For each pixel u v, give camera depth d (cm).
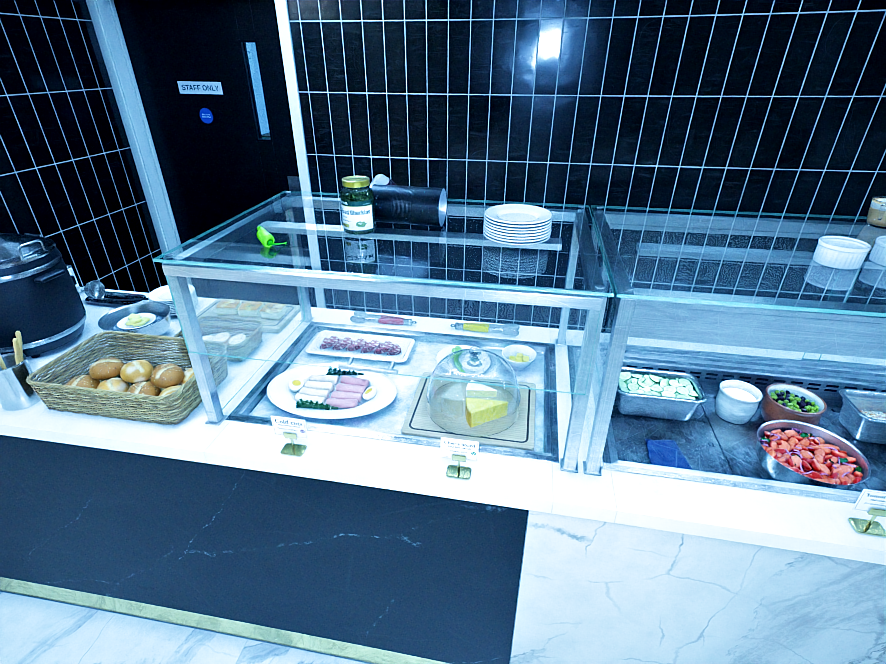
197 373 128.8
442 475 119.9
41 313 160.8
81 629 177.9
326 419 141.6
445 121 248.0
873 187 228.3
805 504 112.6
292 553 145.1
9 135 220.7
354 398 145.9
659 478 119.2
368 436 131.8
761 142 227.6
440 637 151.9
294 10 236.8
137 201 293.4
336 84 249.2
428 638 153.4
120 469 140.6
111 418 138.9
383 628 155.3
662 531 114.0
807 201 235.8
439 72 237.9
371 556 138.9
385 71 242.2
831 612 116.3
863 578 109.6
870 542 104.2
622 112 231.8
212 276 111.6
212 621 173.7
